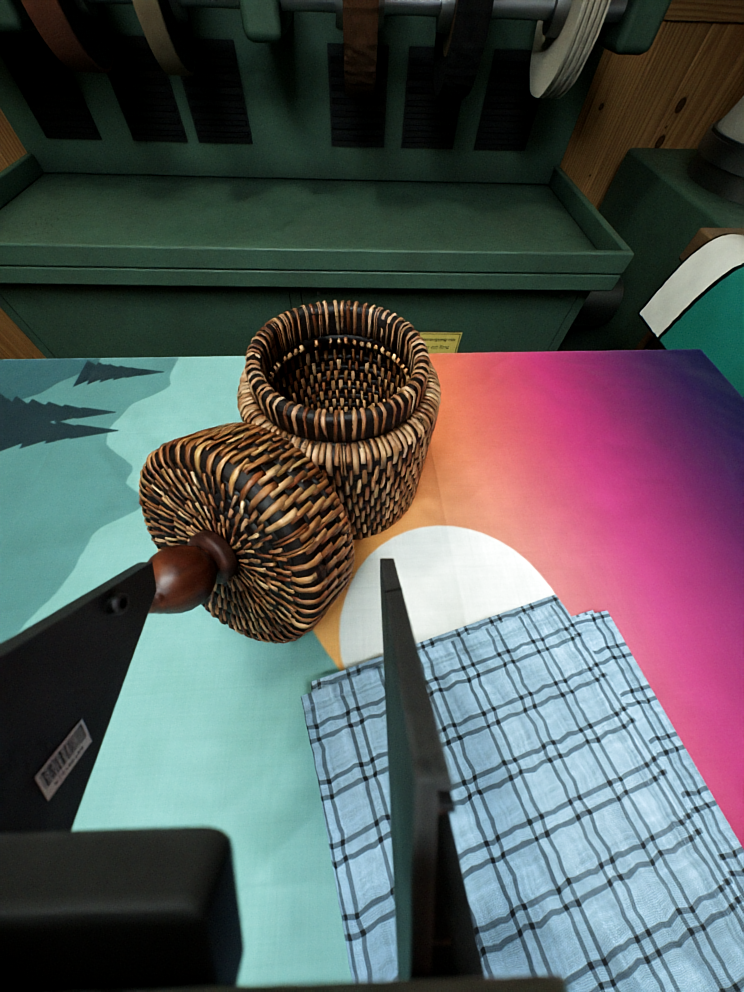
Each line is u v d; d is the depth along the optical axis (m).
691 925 0.156
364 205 0.763
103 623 0.089
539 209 0.775
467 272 0.626
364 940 0.149
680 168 0.786
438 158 0.803
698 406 0.336
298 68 0.685
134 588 0.102
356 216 0.734
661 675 0.213
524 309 0.746
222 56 0.667
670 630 0.226
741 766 0.190
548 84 0.560
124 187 0.781
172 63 0.536
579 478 0.288
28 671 0.069
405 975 0.053
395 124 0.754
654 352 0.378
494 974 0.147
